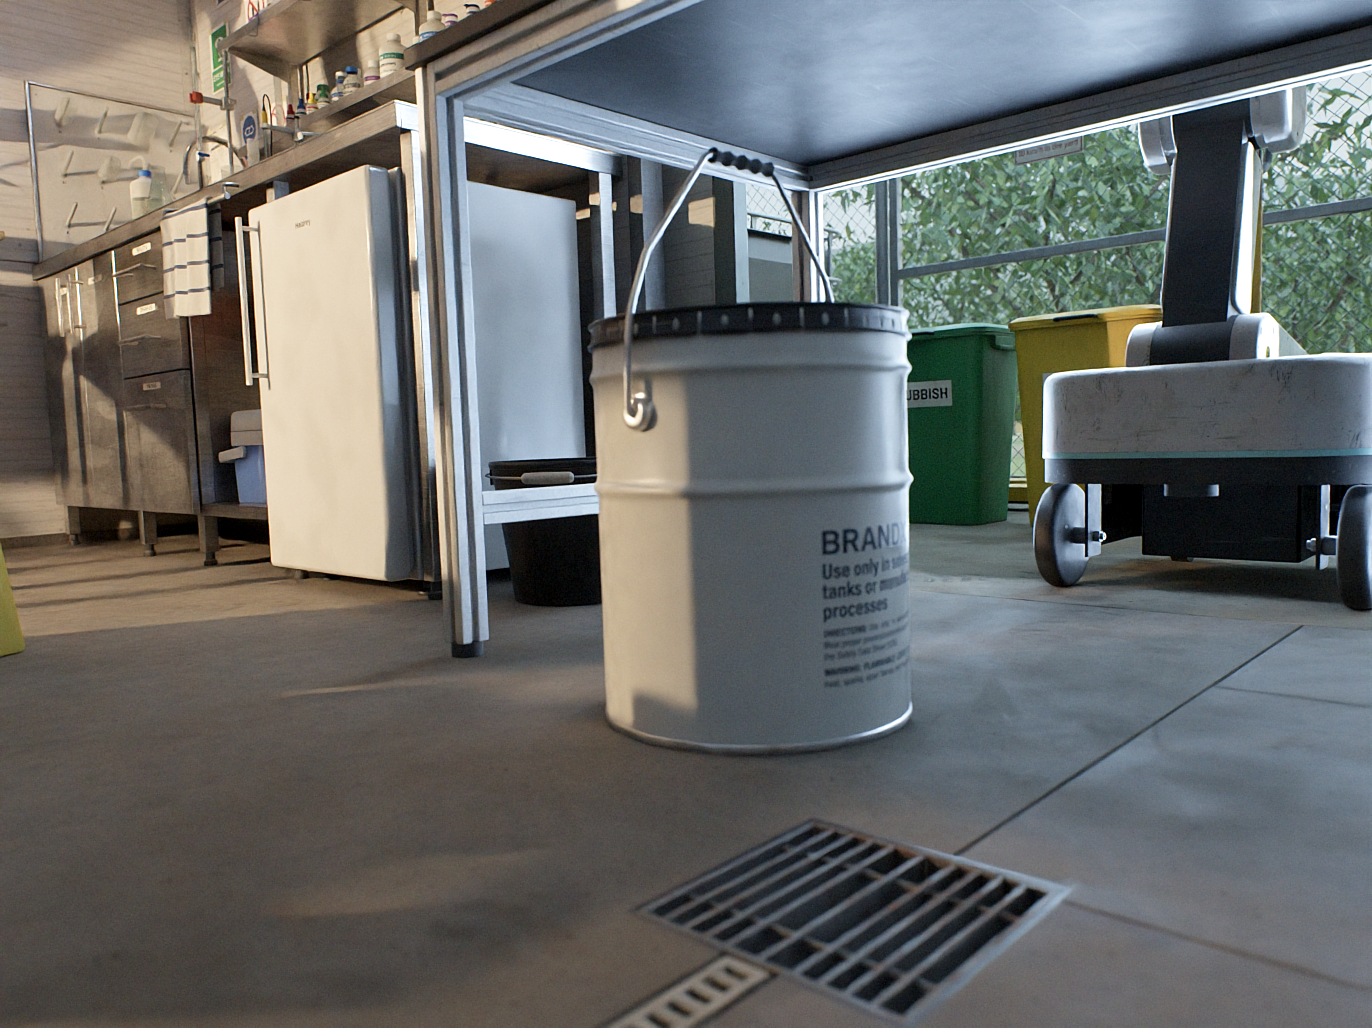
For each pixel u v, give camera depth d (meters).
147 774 0.930
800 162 1.872
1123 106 1.514
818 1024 0.504
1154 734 0.951
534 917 0.627
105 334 2.891
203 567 2.578
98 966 0.584
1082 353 2.714
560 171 2.210
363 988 0.551
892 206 4.346
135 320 2.730
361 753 0.973
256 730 1.064
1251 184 1.634
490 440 2.039
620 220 2.237
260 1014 0.529
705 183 2.201
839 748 0.940
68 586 2.290
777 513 0.910
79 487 3.151
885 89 1.485
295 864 0.718
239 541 3.281
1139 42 1.333
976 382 2.941
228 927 0.627
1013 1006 0.514
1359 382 1.458
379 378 1.857
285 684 1.268
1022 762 0.885
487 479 2.036
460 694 1.189
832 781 0.852
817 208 1.929
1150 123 1.694
